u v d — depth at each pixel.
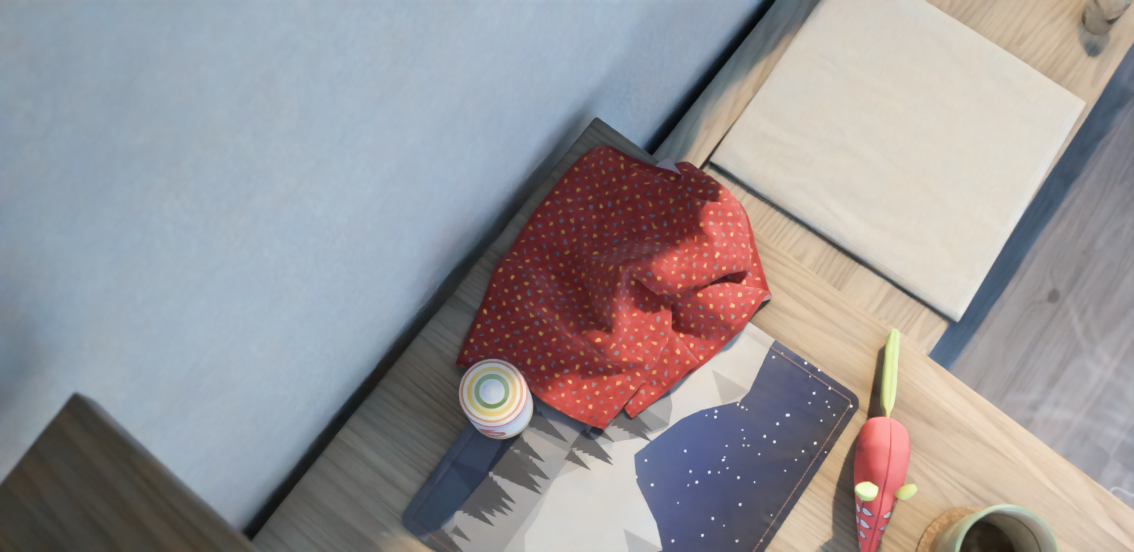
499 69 0.821
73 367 0.572
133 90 0.477
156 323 0.621
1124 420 1.694
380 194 0.780
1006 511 0.868
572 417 0.977
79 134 0.463
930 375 0.982
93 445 0.526
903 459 0.921
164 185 0.544
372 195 0.769
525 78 0.878
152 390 0.666
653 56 1.146
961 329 1.740
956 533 0.866
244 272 0.677
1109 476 1.673
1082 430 1.693
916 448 0.967
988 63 1.352
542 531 0.958
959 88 1.351
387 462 0.979
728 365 0.989
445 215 0.919
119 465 0.523
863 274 1.305
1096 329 1.732
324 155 0.672
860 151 1.335
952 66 1.357
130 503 0.518
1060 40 1.372
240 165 0.595
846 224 1.313
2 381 0.522
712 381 0.986
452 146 0.838
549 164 1.076
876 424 0.936
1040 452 0.962
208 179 0.576
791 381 0.984
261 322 0.742
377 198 0.780
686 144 1.352
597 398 0.976
